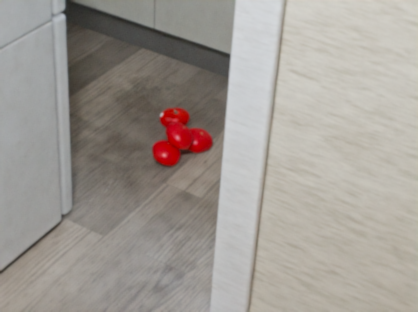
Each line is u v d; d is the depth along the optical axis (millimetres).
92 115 3299
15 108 2336
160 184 2974
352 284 1348
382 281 1315
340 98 1198
